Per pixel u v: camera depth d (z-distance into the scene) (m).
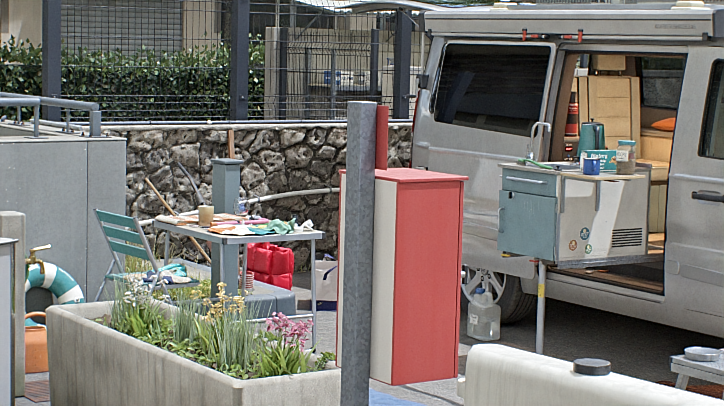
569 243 7.728
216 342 5.889
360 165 4.773
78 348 6.307
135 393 5.877
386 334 4.792
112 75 13.748
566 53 8.727
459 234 4.862
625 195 7.912
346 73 13.638
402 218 4.728
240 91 10.939
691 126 7.817
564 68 8.730
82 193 8.517
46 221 8.402
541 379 4.148
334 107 13.455
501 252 8.916
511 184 7.951
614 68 9.791
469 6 10.116
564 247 7.713
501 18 9.035
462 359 8.233
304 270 11.270
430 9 10.023
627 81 9.851
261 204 11.024
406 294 4.767
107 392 6.097
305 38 13.744
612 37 8.274
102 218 7.795
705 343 8.861
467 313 9.406
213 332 5.884
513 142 8.801
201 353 5.961
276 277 9.958
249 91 14.542
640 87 10.607
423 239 4.782
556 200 7.652
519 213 7.878
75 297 8.338
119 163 8.640
